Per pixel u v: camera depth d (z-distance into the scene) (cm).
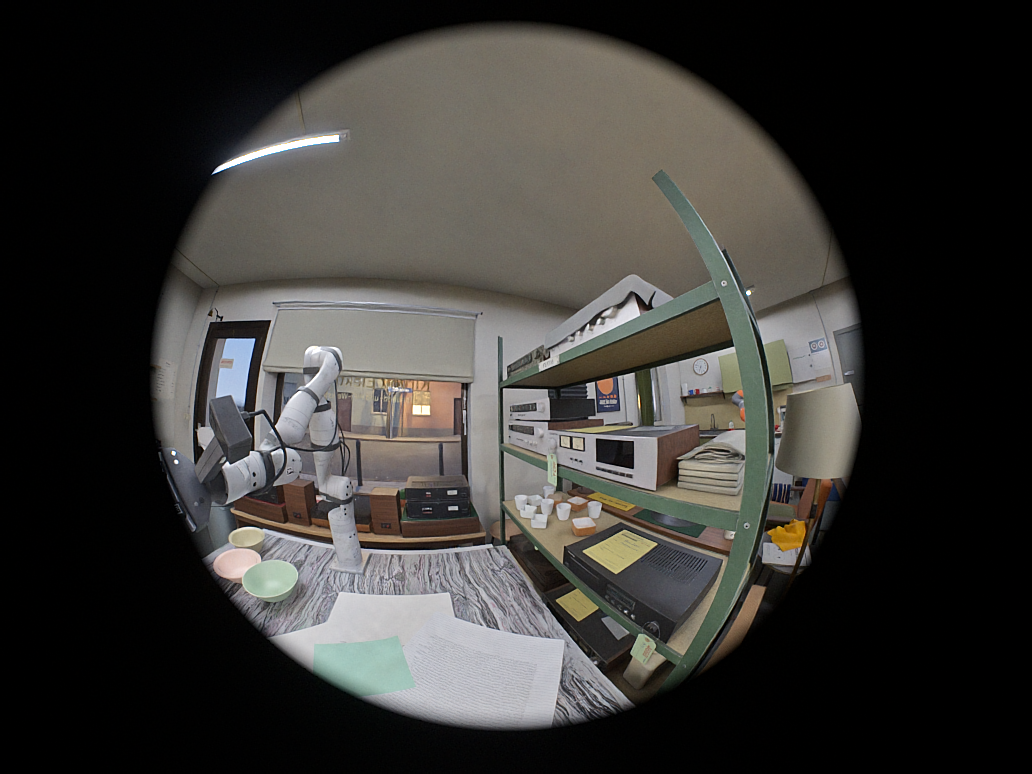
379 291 162.9
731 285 19.3
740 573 10.4
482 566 54.7
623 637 28.3
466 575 49.3
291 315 125.5
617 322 48.7
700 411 273.2
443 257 150.0
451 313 184.3
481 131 56.4
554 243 137.4
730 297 19.8
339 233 102.1
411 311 168.6
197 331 69.1
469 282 187.8
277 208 59.5
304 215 75.5
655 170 64.1
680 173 59.7
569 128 53.0
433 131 53.0
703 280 148.8
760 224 61.4
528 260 158.3
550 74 27.4
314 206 72.9
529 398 196.0
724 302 20.9
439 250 141.4
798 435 24.3
